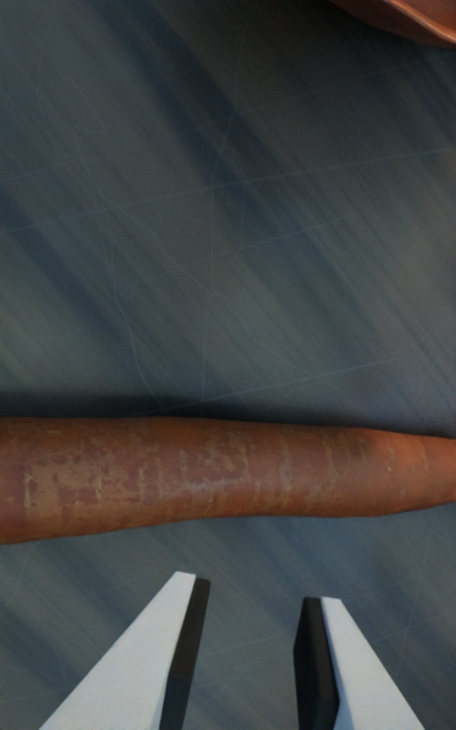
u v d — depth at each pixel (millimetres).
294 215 217
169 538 216
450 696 247
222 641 223
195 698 222
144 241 207
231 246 213
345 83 218
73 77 198
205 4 205
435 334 232
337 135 218
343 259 222
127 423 194
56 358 203
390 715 69
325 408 225
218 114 209
